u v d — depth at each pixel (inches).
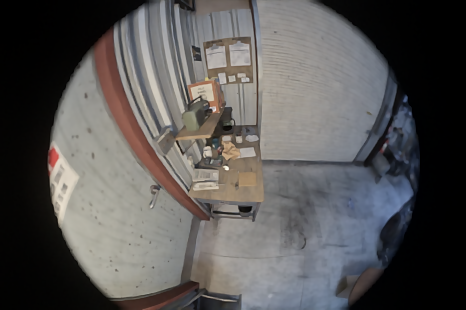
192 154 40.91
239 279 32.35
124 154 15.60
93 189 7.88
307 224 46.62
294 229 46.46
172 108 26.15
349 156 63.27
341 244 31.71
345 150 60.23
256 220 53.17
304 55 26.12
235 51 31.29
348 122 44.06
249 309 18.92
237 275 33.95
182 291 18.43
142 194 20.42
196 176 35.67
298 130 57.51
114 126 12.18
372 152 51.96
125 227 13.35
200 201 37.06
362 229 30.67
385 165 35.58
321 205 52.01
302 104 45.34
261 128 60.74
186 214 40.86
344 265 21.53
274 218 52.59
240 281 31.53
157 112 20.69
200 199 35.56
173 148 28.79
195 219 48.40
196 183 34.06
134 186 18.20
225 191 34.11
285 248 40.55
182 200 34.39
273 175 71.71
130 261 10.59
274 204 58.10
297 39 20.98
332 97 37.33
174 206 33.46
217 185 34.21
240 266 37.24
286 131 59.81
